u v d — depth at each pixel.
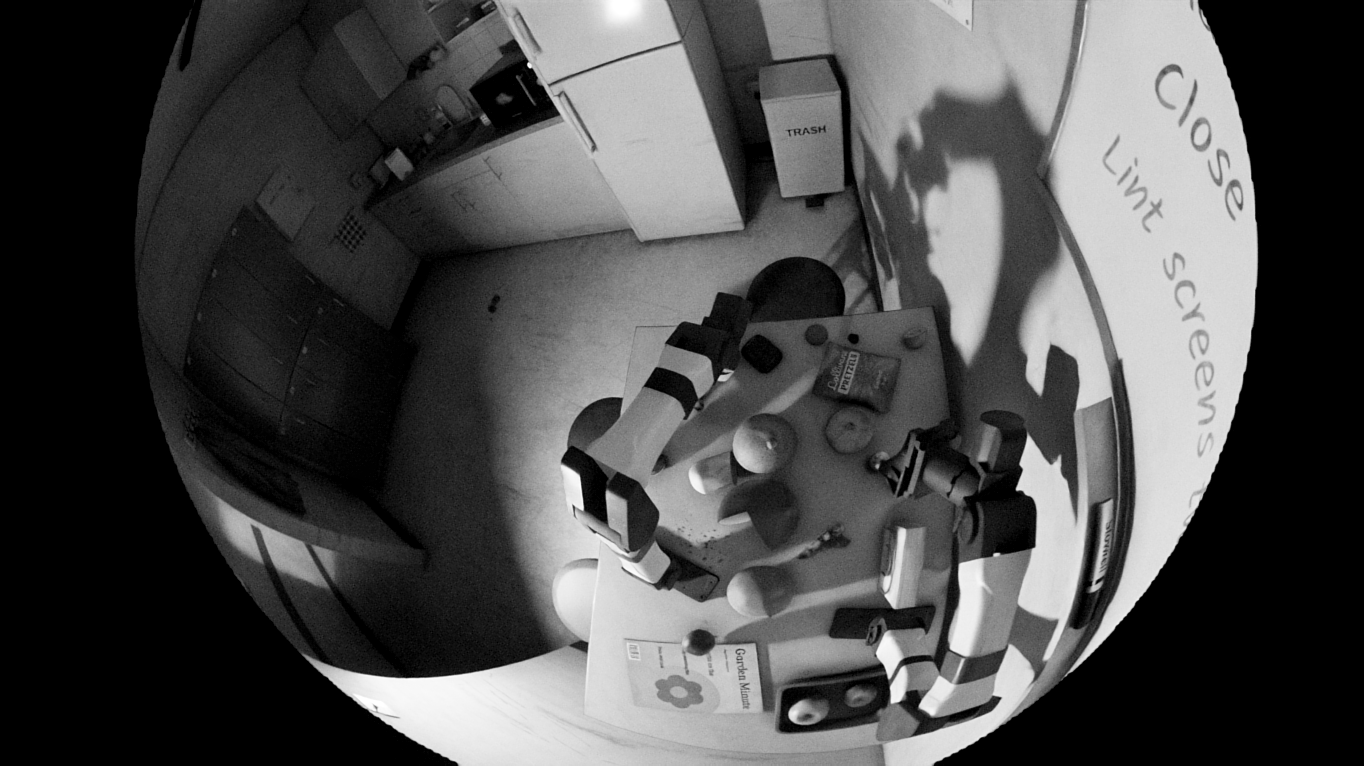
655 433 0.360
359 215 2.124
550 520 1.283
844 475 0.566
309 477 1.057
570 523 1.260
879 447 0.575
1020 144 0.316
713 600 0.473
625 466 0.319
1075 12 0.128
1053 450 0.226
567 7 1.018
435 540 1.262
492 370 1.903
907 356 0.660
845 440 0.562
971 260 0.522
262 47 0.832
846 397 0.635
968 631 0.110
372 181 2.136
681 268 1.941
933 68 0.536
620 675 0.368
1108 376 0.159
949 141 0.551
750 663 0.356
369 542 0.890
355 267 2.068
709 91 1.450
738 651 0.381
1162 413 0.066
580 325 1.913
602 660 0.399
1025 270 0.341
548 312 2.039
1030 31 0.221
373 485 1.560
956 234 0.584
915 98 0.682
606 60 1.200
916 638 0.216
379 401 1.783
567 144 1.656
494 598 1.024
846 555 0.465
